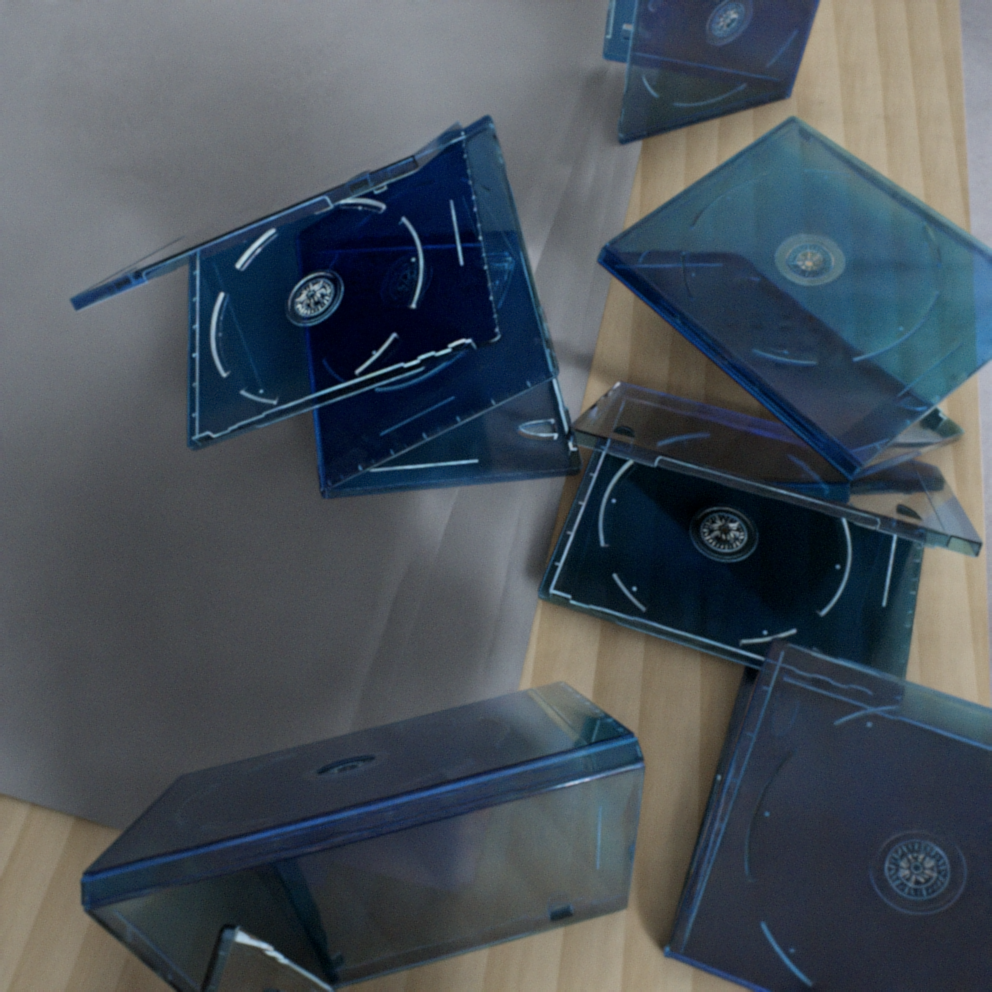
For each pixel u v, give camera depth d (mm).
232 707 453
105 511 512
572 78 700
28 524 508
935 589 479
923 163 646
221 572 491
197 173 653
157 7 758
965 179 637
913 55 710
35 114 683
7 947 401
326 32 737
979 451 522
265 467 525
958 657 459
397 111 684
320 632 472
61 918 406
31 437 538
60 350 572
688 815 424
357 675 460
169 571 492
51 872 417
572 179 643
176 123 681
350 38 733
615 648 466
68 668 465
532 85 697
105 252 614
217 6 759
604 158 653
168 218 630
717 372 555
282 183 646
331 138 670
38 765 440
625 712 449
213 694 457
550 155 655
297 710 451
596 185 639
